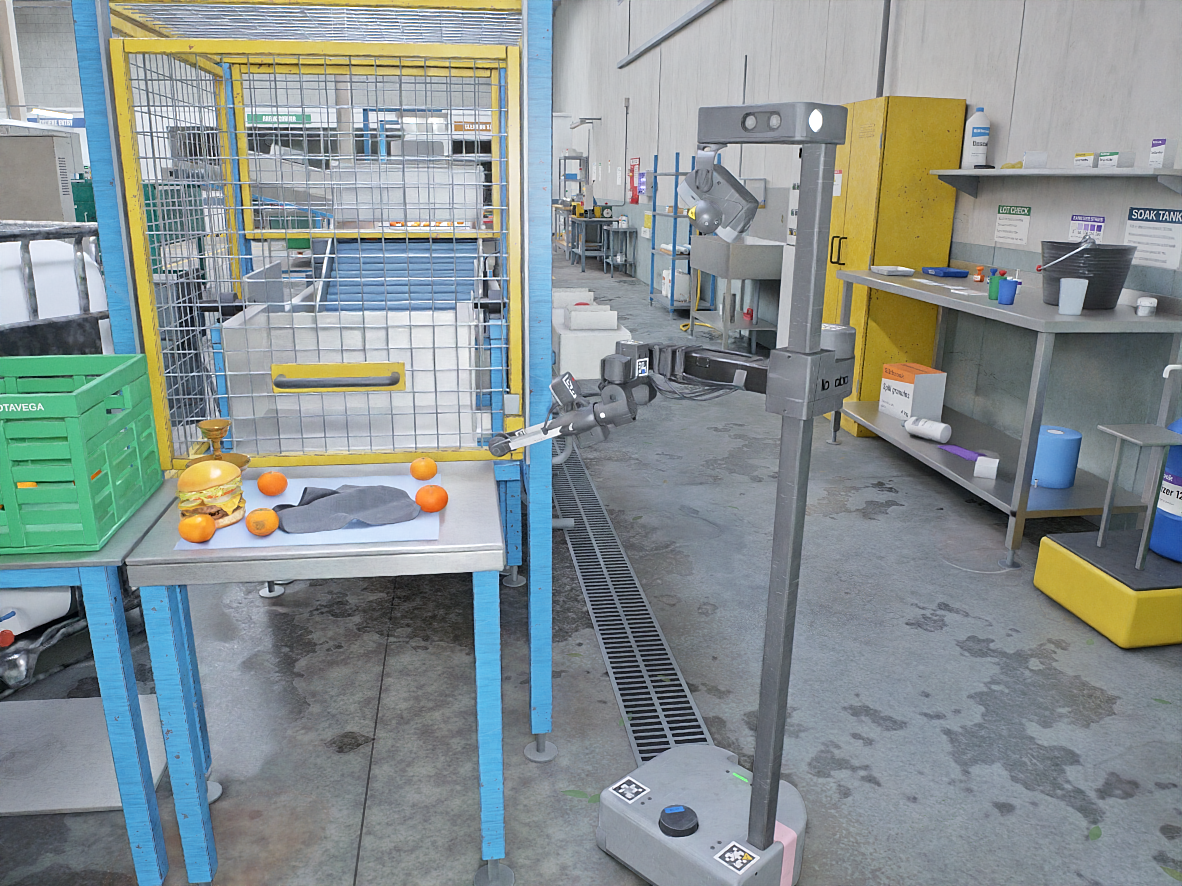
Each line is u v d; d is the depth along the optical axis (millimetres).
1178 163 3089
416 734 2173
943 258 4589
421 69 2500
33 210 7036
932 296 3570
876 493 3932
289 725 2197
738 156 8018
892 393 4362
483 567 1476
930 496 3902
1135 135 3287
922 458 3751
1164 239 3169
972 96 4347
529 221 1726
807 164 1249
